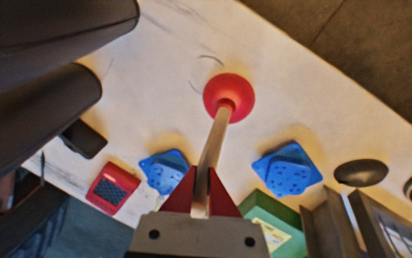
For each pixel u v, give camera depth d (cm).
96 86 46.2
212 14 38.7
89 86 44.2
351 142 46.0
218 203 18.5
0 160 27.6
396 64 129.6
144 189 61.2
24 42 18.2
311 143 47.4
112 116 51.5
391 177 48.5
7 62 17.4
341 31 126.4
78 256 290.5
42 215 188.7
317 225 51.6
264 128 47.3
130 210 66.1
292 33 130.8
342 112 43.4
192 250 12.3
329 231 47.5
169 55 43.0
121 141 54.5
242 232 14.0
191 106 47.4
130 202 64.5
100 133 54.3
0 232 169.7
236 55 41.2
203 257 12.0
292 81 42.0
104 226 246.3
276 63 40.9
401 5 116.0
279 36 38.8
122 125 52.3
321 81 41.3
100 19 27.7
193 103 47.0
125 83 47.1
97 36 28.1
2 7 17.1
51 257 304.4
